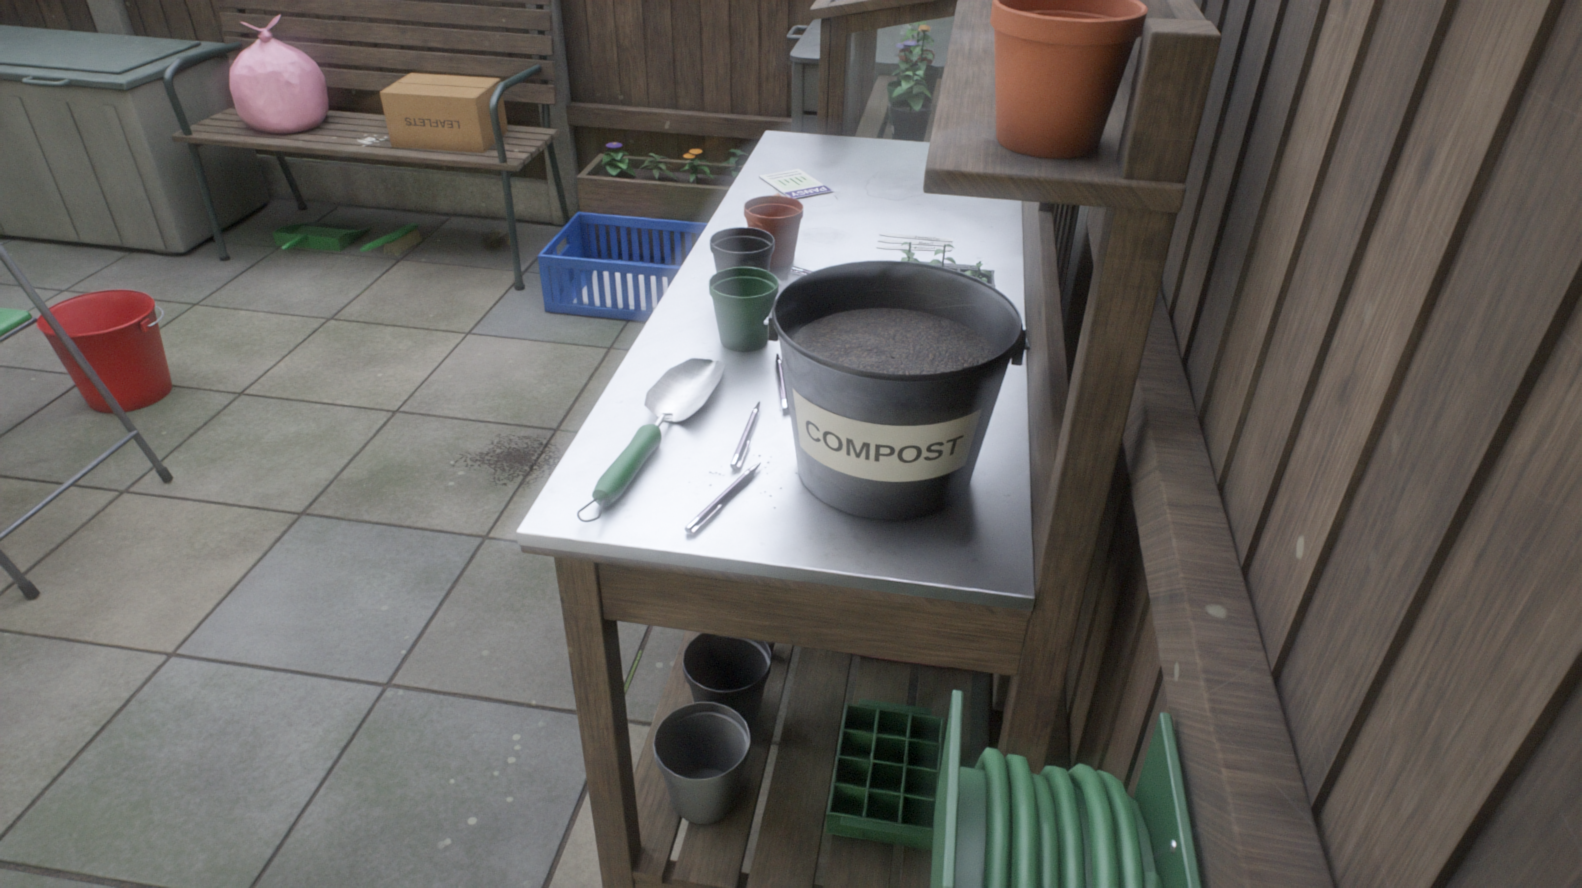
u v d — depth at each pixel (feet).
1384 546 1.653
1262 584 2.212
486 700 6.393
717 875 4.397
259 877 5.396
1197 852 1.948
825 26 6.519
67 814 5.670
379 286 11.060
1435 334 1.581
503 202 12.559
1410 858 1.462
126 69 10.647
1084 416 2.782
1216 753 1.900
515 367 9.720
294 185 12.518
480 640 6.789
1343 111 2.059
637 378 4.153
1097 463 2.859
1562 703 1.187
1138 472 2.855
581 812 5.725
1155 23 2.286
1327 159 2.114
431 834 5.598
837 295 3.658
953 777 1.972
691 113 11.521
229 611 6.972
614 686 3.802
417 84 10.575
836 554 3.279
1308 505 1.990
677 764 4.740
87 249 11.649
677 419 3.887
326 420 8.906
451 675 6.534
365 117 11.419
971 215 5.663
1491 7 1.523
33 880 5.353
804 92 9.163
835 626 3.399
